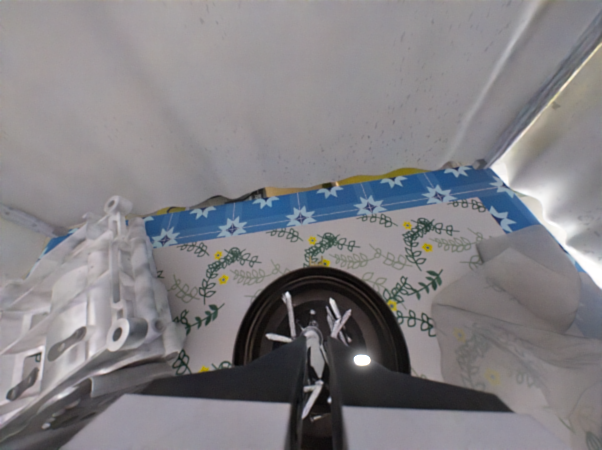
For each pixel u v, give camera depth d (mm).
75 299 246
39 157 356
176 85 286
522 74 332
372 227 413
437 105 369
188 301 366
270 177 476
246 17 240
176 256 420
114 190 420
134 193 441
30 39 226
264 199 484
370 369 60
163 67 266
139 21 229
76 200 450
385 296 339
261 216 457
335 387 55
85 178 396
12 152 341
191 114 321
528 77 333
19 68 252
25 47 231
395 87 328
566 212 353
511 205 412
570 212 349
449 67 319
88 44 245
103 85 277
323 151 416
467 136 438
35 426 206
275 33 253
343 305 336
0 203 394
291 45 263
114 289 224
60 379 194
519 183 418
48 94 279
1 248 399
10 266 413
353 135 399
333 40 267
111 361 213
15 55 240
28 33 221
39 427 212
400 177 482
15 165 361
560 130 343
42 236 479
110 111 300
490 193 433
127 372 217
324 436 248
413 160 478
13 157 348
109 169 385
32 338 251
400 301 332
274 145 394
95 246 275
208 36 259
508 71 333
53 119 302
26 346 255
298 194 483
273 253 402
